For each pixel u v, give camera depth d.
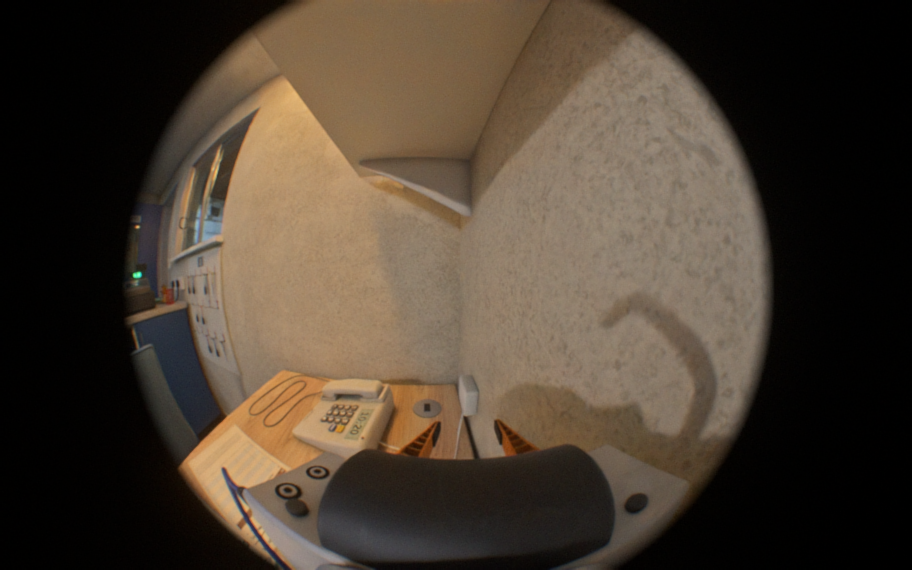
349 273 0.493
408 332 0.531
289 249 0.456
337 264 0.485
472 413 0.315
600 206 0.073
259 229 0.426
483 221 0.296
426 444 0.090
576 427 0.079
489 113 0.207
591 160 0.070
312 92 0.109
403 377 0.546
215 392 0.423
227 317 0.429
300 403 0.341
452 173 0.364
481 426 0.282
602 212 0.073
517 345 0.180
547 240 0.129
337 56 0.068
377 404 0.339
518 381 0.171
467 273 0.429
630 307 0.059
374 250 0.494
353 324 0.510
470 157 0.354
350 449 0.214
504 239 0.214
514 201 0.180
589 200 0.081
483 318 0.304
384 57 0.091
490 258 0.268
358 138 0.253
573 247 0.101
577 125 0.070
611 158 0.056
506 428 0.113
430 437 0.102
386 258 0.501
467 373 0.420
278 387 0.368
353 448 0.213
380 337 0.524
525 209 0.159
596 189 0.073
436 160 0.356
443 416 0.392
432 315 0.534
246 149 0.344
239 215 0.396
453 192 0.369
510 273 0.201
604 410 0.063
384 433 0.318
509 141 0.169
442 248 0.516
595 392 0.073
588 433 0.068
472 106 0.194
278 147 0.388
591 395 0.075
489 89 0.154
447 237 0.514
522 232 0.169
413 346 0.538
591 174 0.074
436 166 0.358
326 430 0.248
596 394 0.072
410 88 0.153
